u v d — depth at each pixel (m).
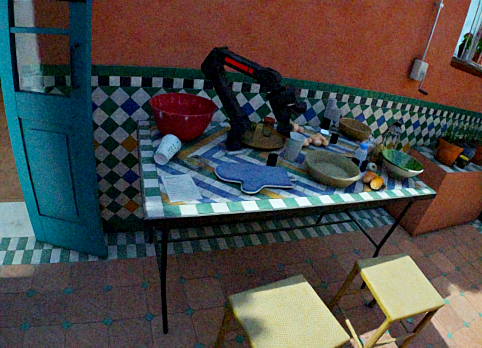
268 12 1.353
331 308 1.461
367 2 1.474
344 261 1.907
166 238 0.979
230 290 1.568
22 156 1.242
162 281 1.137
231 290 1.570
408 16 1.600
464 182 2.133
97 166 1.481
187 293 1.497
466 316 1.607
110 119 1.377
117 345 1.172
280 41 1.457
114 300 1.362
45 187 1.334
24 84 1.135
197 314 1.402
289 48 1.493
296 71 1.581
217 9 1.272
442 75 1.961
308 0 1.376
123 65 1.265
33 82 1.149
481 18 2.161
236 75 1.478
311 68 1.599
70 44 0.984
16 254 1.421
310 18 1.434
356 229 2.228
